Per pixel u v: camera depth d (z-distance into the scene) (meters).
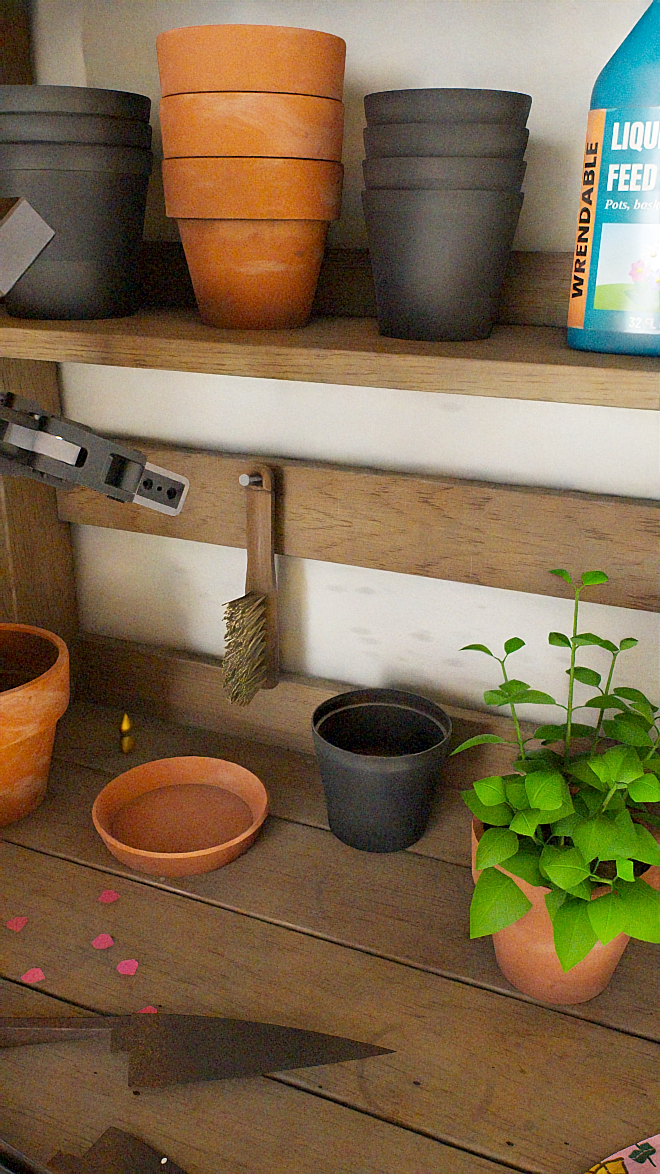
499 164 0.547
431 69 0.672
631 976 0.626
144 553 0.908
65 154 0.622
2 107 0.614
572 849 0.503
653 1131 0.519
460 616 0.801
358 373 0.547
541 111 0.654
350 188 0.721
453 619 0.804
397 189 0.557
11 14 0.752
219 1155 0.503
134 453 0.461
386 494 0.761
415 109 0.535
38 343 0.626
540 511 0.716
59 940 0.650
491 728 0.794
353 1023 0.586
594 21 0.625
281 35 0.556
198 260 0.624
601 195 0.519
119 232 0.668
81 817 0.782
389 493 0.759
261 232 0.600
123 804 0.788
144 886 0.703
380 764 0.698
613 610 0.748
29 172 0.627
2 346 0.638
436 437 0.759
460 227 0.555
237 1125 0.520
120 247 0.673
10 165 0.626
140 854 0.699
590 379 0.498
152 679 0.921
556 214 0.671
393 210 0.561
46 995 0.605
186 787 0.814
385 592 0.821
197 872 0.714
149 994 0.606
